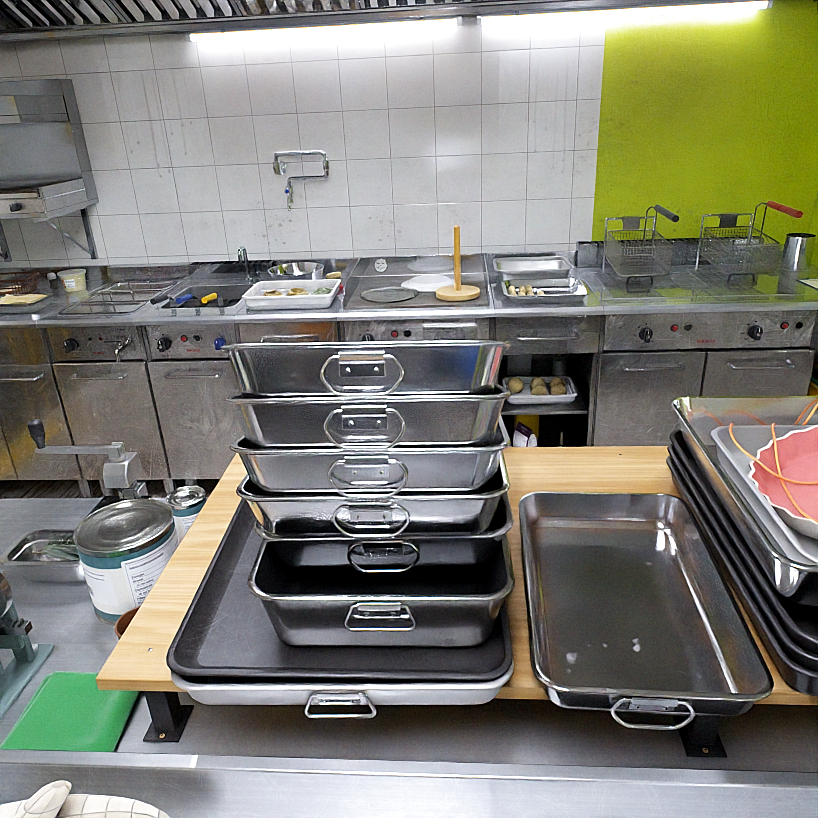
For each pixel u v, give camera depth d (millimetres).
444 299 2678
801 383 2589
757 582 842
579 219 3053
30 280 3312
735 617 824
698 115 2848
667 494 1064
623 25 2732
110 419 2857
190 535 1121
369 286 2949
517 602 937
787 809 725
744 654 789
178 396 2791
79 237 3242
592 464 1276
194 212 3156
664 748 871
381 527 782
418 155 2987
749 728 893
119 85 2952
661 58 2771
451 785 745
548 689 760
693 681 796
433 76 2855
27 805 662
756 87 2791
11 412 2875
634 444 2741
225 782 768
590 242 3072
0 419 2893
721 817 737
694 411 1125
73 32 2795
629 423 2705
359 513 771
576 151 2937
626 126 2884
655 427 2704
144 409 2826
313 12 2673
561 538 1056
